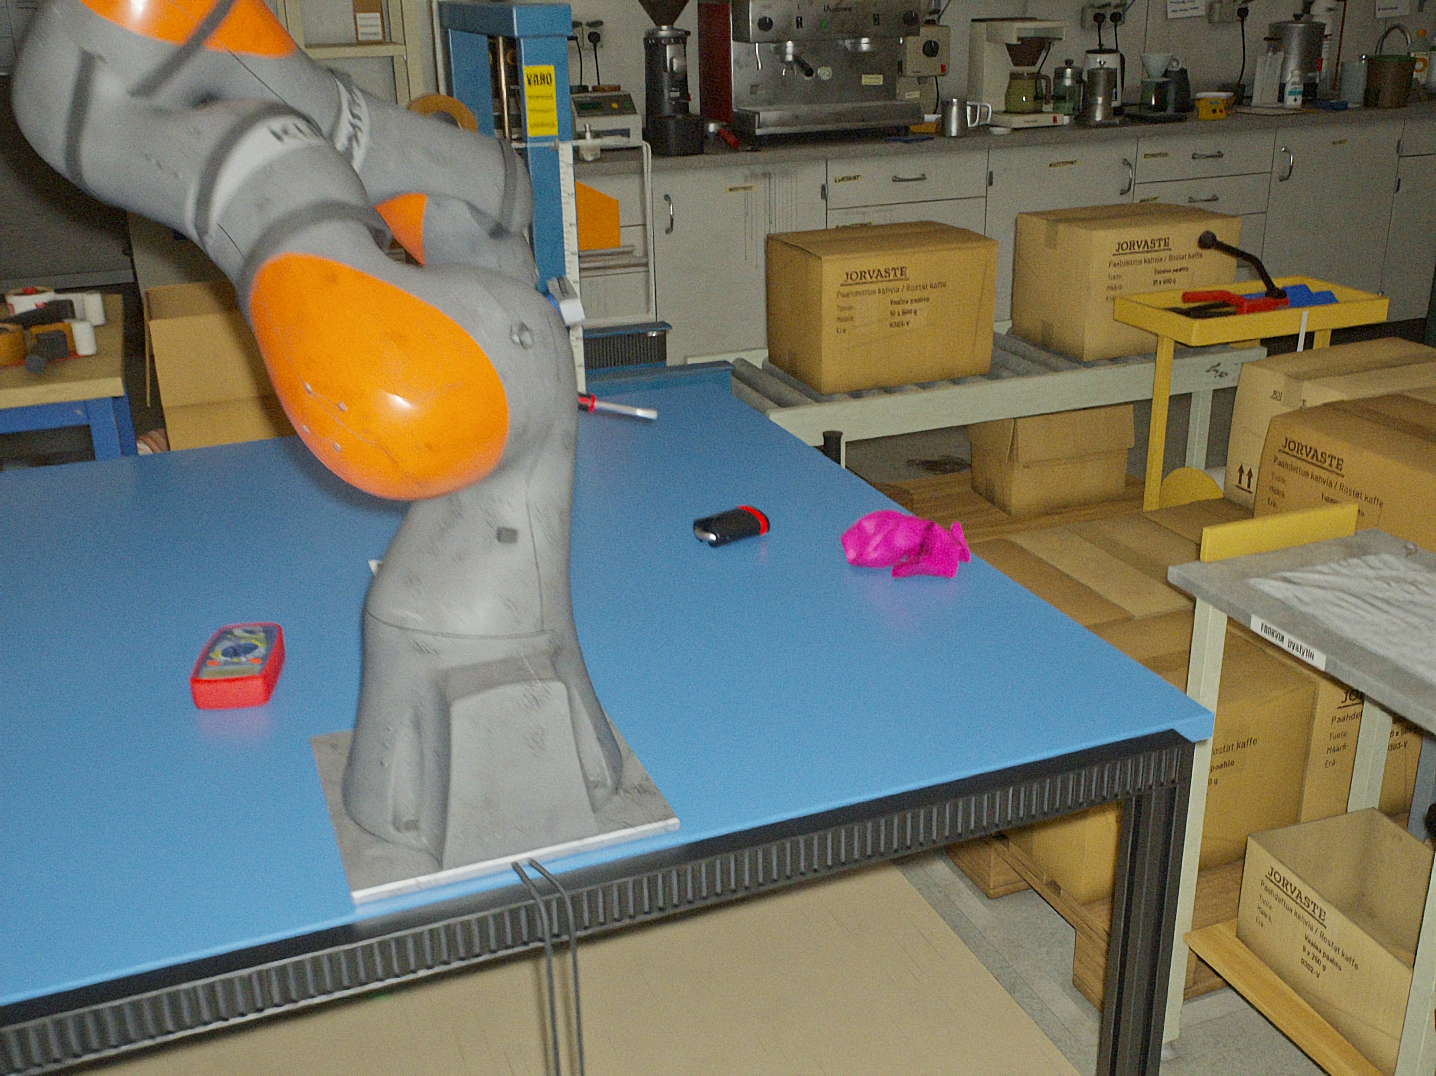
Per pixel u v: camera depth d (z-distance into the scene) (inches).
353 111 53.68
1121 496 132.96
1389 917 76.32
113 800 49.86
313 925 43.07
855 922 77.02
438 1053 68.37
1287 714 85.00
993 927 91.26
